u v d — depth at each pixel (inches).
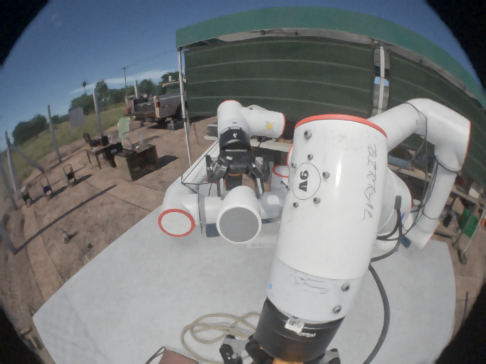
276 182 28.74
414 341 7.83
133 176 119.05
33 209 84.30
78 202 94.89
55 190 109.84
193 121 284.41
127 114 226.80
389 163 58.49
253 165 14.93
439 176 10.93
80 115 189.97
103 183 116.24
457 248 41.00
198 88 80.54
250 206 10.89
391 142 9.78
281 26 48.00
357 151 3.74
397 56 33.27
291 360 3.81
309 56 51.60
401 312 13.18
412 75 33.09
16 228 61.22
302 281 4.06
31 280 36.52
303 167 4.61
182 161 142.00
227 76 71.31
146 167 128.13
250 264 24.43
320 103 58.60
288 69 58.00
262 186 14.19
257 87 67.31
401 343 9.03
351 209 3.73
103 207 90.86
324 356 4.62
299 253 4.27
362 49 39.88
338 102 55.04
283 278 4.51
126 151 111.04
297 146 5.01
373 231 3.80
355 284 3.75
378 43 35.00
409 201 6.18
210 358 13.21
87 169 142.63
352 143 3.78
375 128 3.73
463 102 19.63
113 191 106.04
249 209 10.79
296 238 4.43
